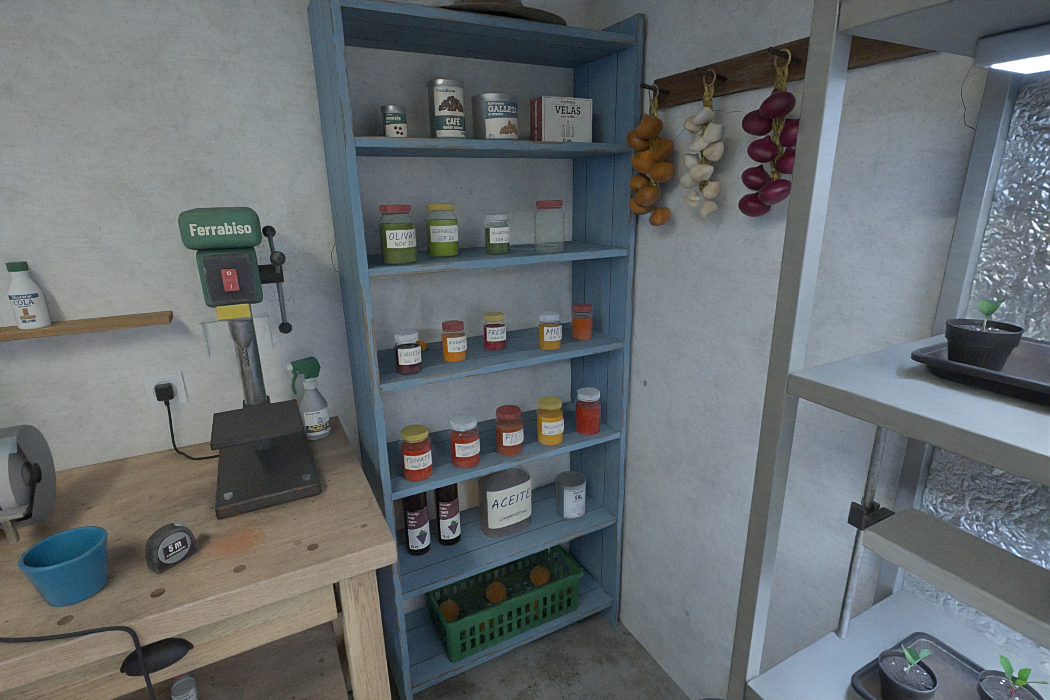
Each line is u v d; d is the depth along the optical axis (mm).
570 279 1801
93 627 796
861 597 1079
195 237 930
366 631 1056
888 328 954
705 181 1195
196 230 928
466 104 1490
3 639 770
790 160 978
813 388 625
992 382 570
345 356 1512
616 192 1516
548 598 1747
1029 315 757
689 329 1396
